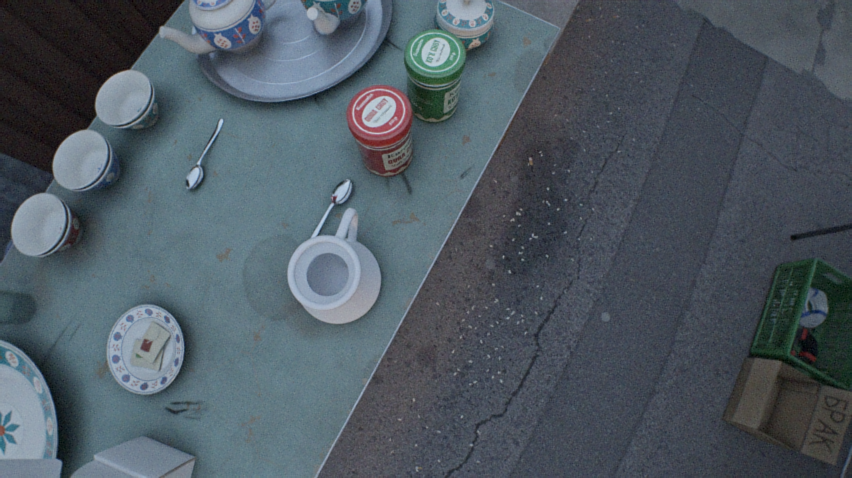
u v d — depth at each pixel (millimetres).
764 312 1258
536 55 620
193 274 558
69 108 948
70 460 509
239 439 518
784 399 1192
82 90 952
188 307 550
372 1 636
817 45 1481
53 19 811
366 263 513
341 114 601
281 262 561
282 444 518
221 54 620
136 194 580
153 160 590
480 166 585
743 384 1198
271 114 602
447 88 506
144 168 588
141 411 523
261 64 615
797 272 1263
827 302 1272
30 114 869
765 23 1496
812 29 1496
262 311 549
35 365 533
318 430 521
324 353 539
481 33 565
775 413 1199
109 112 555
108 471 411
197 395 528
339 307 491
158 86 614
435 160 587
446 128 596
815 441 1028
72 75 906
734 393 1217
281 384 532
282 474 510
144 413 523
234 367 535
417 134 594
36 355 536
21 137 862
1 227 911
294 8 635
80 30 868
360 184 580
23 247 505
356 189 579
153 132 599
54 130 945
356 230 519
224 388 530
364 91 470
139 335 536
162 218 573
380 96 468
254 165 587
